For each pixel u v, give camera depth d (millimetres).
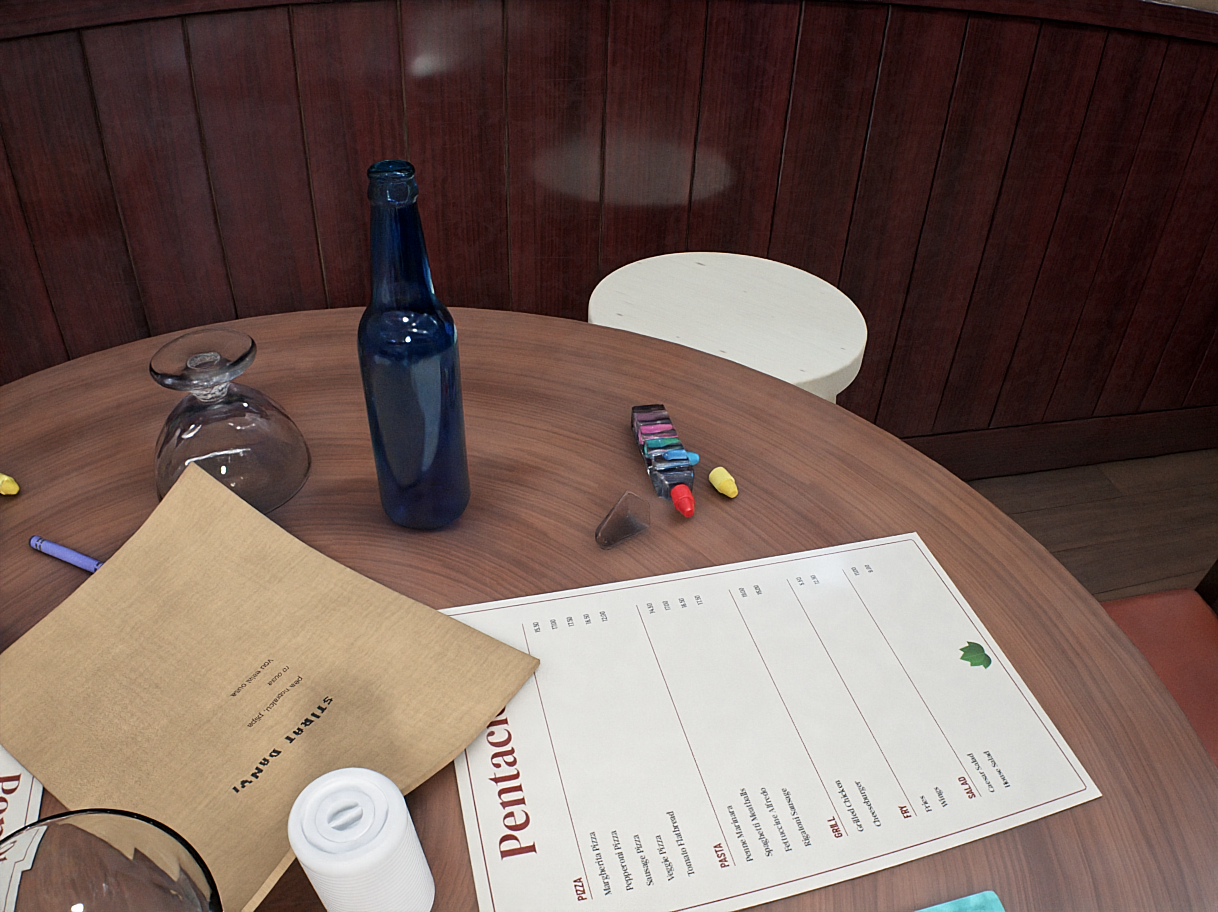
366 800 345
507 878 394
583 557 570
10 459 618
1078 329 1679
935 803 434
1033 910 388
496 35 1114
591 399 713
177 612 505
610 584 549
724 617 532
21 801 397
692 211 1343
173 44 1014
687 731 466
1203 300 1711
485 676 481
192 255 1196
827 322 1131
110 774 415
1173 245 1599
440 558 563
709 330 1097
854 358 1065
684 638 517
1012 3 1223
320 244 1243
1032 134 1382
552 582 551
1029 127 1373
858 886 399
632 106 1218
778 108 1267
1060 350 1703
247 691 465
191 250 1191
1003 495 1848
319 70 1086
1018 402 1766
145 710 449
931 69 1275
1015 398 1757
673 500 602
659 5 1136
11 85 982
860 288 1503
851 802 434
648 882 396
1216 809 430
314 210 1210
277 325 789
